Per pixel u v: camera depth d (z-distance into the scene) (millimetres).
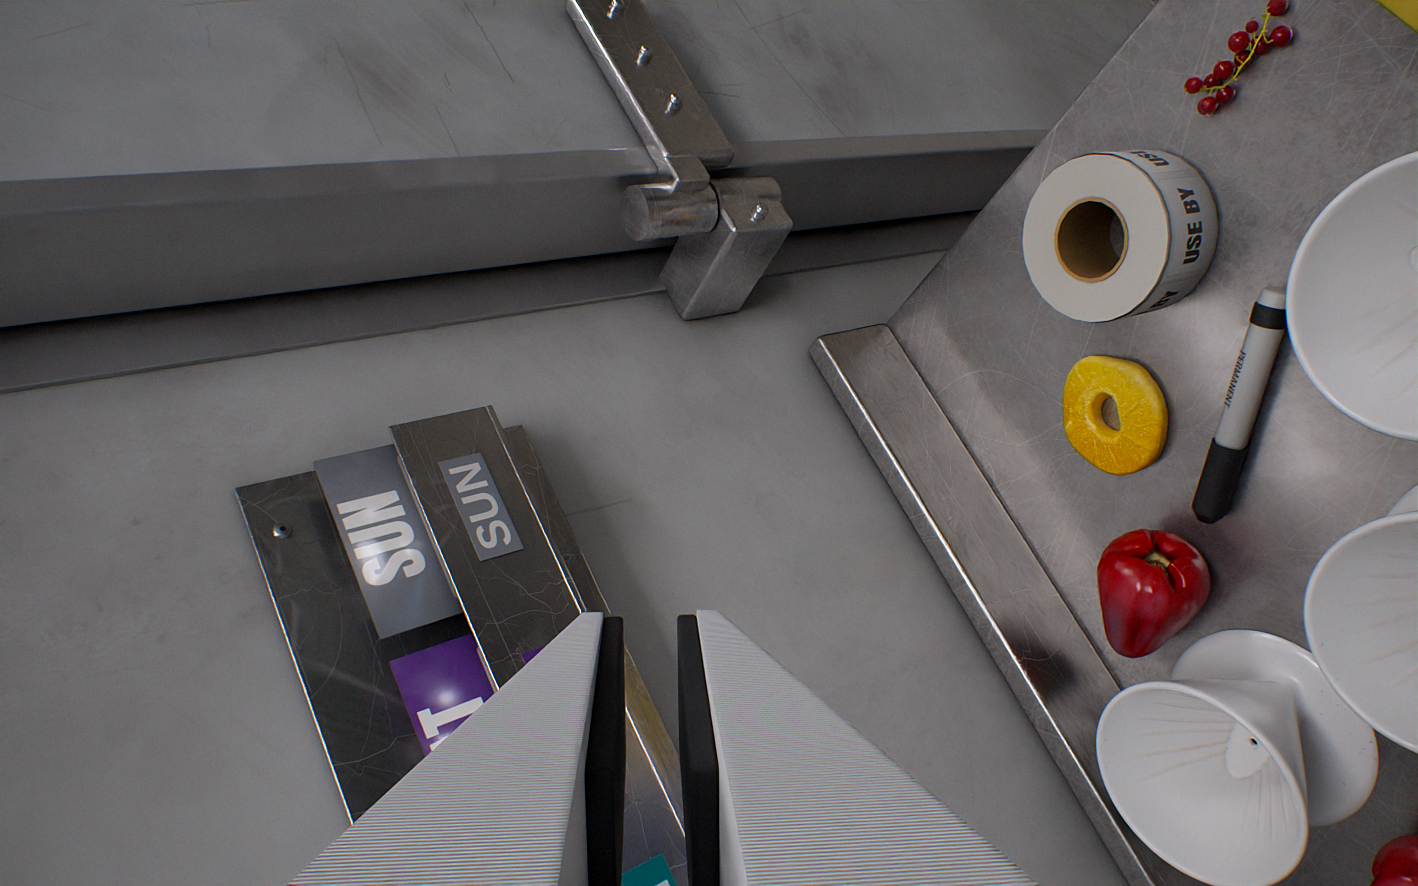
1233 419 526
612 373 634
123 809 403
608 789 68
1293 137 488
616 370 636
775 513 629
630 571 563
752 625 578
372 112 539
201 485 487
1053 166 599
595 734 73
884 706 586
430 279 608
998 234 643
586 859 68
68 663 422
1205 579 553
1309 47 473
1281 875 491
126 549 456
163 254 478
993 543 664
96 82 474
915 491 660
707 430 642
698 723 75
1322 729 537
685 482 612
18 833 384
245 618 463
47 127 449
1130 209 511
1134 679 634
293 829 425
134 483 474
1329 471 509
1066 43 969
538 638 483
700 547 592
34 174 434
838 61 771
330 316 564
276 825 423
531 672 80
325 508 503
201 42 514
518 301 627
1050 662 629
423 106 557
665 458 616
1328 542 517
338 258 541
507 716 71
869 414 681
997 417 677
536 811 56
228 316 537
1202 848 545
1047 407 642
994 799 584
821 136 706
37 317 474
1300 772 485
